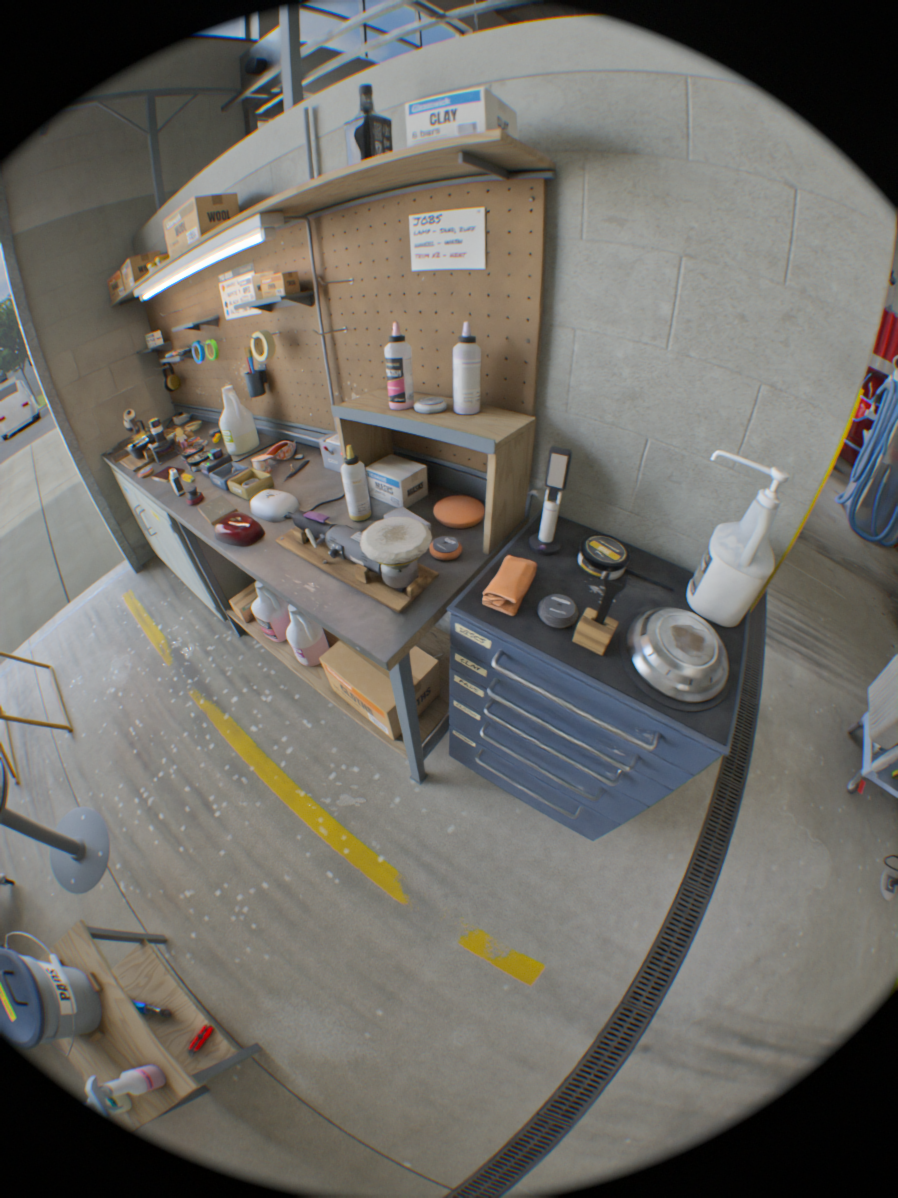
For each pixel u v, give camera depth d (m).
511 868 1.182
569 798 0.978
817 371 0.417
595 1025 0.727
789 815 1.103
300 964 0.938
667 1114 0.377
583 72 0.254
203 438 1.750
